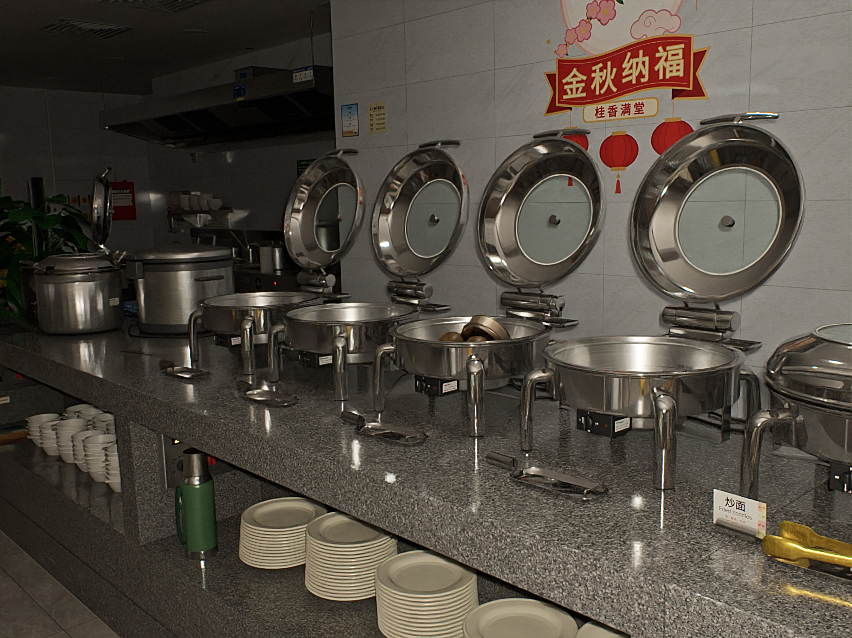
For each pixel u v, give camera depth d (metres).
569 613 1.917
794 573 1.205
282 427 2.030
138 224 10.237
